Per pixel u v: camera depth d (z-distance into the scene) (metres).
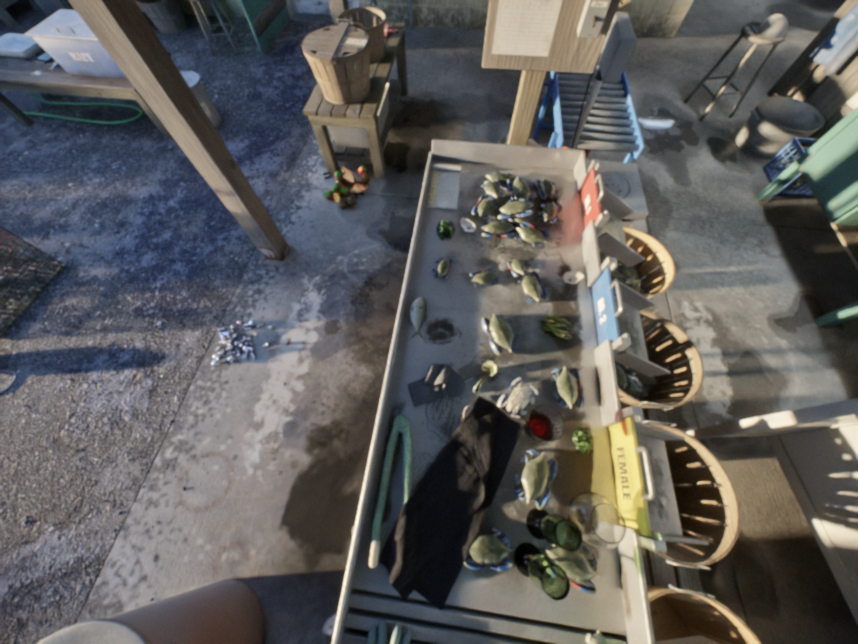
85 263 2.397
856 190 1.972
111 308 2.218
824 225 2.488
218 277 2.328
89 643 0.921
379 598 0.828
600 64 1.466
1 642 1.442
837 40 2.598
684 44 3.764
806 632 1.427
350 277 2.316
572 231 1.378
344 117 2.310
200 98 2.904
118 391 1.952
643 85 3.391
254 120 3.186
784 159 2.605
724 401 1.886
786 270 2.302
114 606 1.491
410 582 0.835
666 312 2.158
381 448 0.988
